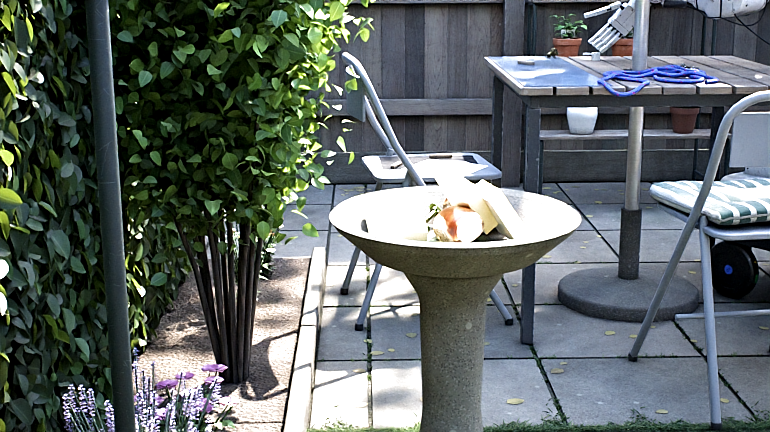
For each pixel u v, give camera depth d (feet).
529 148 9.497
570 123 14.973
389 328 10.391
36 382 6.332
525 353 9.727
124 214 8.553
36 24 6.477
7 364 5.908
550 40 16.444
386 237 5.725
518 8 16.010
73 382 7.161
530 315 9.872
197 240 8.822
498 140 12.004
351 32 16.340
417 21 16.333
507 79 10.058
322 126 16.690
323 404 8.643
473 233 6.065
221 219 8.947
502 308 10.413
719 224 8.102
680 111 14.870
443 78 16.537
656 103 9.440
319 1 7.796
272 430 8.031
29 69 6.485
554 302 11.146
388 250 5.751
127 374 4.098
